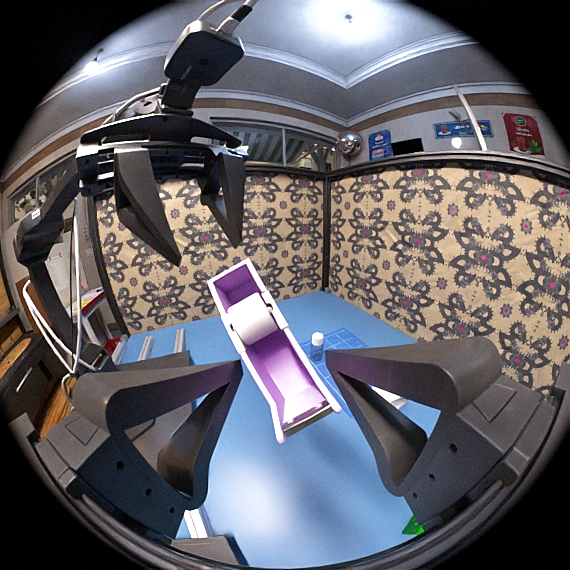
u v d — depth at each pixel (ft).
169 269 1.915
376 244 2.029
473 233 0.925
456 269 1.166
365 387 0.199
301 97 5.118
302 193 2.408
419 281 1.585
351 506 0.412
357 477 0.584
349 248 2.489
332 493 0.513
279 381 0.354
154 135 0.229
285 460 0.745
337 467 0.672
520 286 0.569
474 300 1.025
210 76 0.175
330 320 2.278
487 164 0.552
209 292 2.287
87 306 1.719
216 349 1.763
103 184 0.194
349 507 0.408
